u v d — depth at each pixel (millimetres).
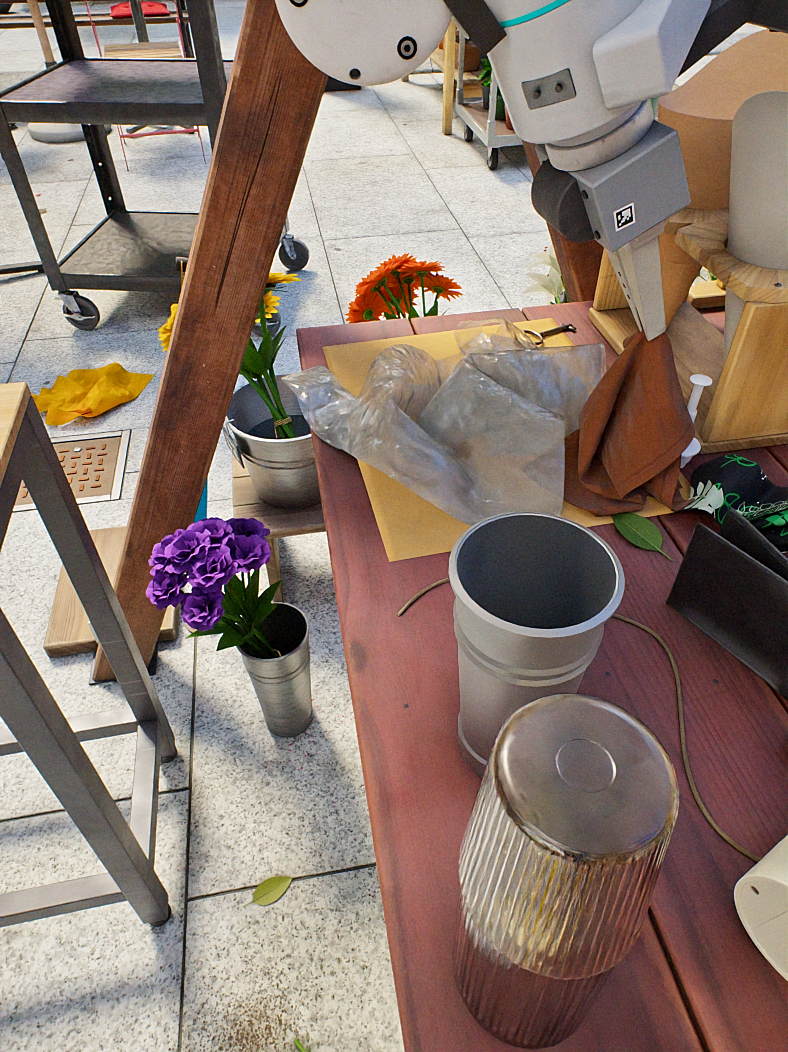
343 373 840
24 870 1140
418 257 2846
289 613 1213
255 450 1307
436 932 404
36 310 2557
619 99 411
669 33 389
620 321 895
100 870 1138
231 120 798
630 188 464
